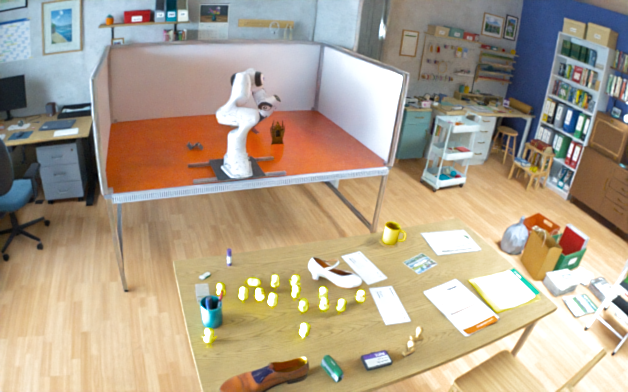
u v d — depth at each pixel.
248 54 3.353
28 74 3.215
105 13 3.261
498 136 5.818
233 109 2.316
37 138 2.870
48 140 2.899
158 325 2.285
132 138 2.879
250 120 2.326
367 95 3.005
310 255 1.862
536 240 2.968
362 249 1.937
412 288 1.701
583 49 3.883
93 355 1.985
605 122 3.709
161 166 2.499
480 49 4.980
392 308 1.580
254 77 2.480
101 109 2.351
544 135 4.654
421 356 1.355
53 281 2.454
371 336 1.438
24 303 2.209
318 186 4.108
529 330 1.692
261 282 1.665
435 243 2.009
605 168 3.736
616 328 2.377
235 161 2.397
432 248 1.981
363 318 1.522
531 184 4.720
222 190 2.374
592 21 3.817
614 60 3.579
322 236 3.323
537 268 2.919
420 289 1.697
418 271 1.810
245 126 2.342
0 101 2.998
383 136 2.878
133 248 2.922
